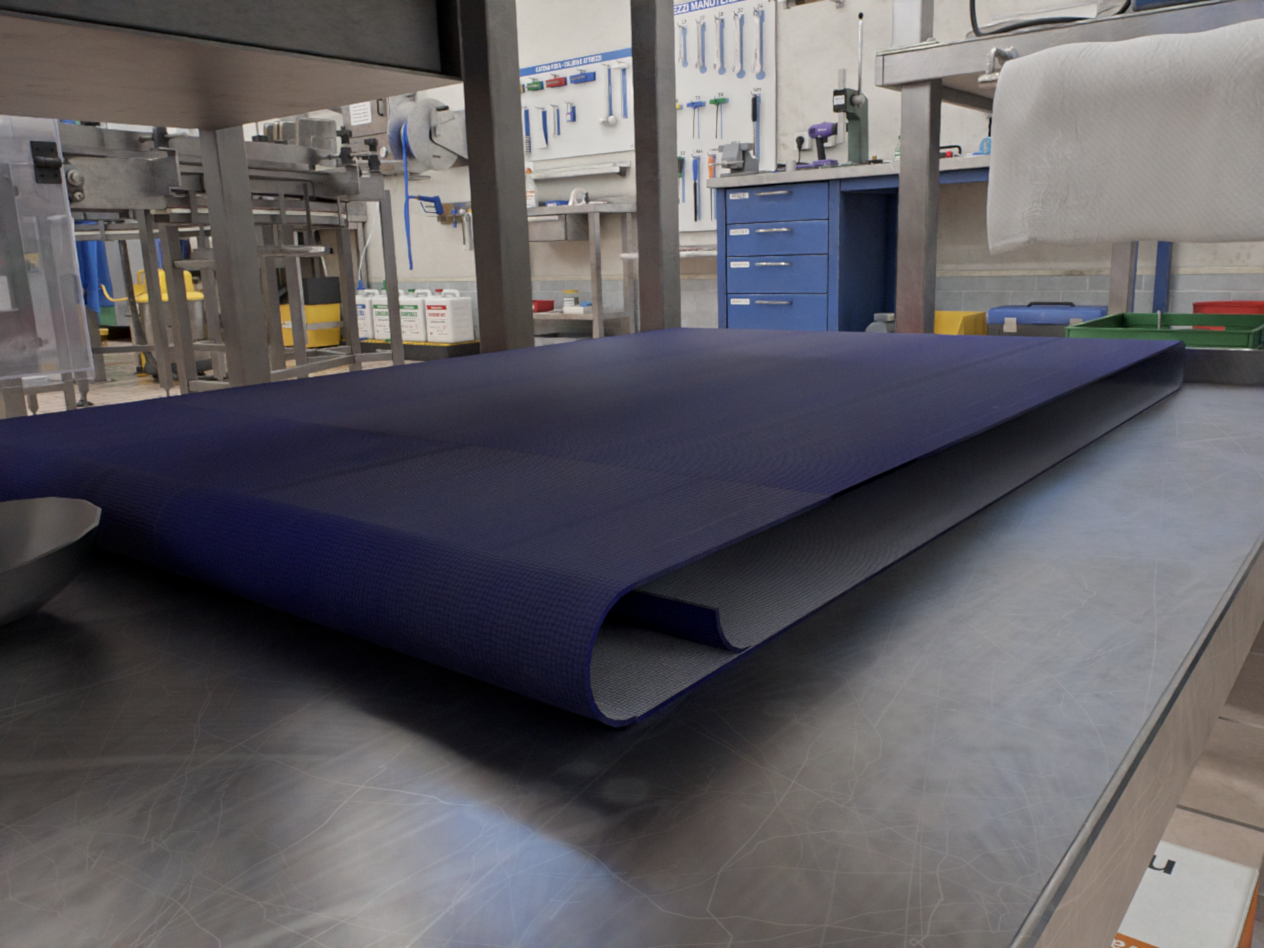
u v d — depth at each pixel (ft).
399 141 18.875
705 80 15.803
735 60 15.263
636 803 0.515
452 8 2.649
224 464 0.966
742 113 15.507
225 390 1.526
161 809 0.524
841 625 0.746
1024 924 0.319
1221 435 1.392
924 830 0.483
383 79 2.606
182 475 0.922
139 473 0.942
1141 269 12.497
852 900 0.433
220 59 2.282
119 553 0.936
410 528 0.716
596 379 1.510
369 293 22.207
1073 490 1.118
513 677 0.602
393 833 0.495
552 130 17.996
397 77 2.584
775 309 13.617
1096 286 12.865
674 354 1.831
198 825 0.508
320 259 23.126
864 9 14.076
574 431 1.079
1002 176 3.656
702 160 16.119
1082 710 0.600
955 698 0.621
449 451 0.994
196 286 23.773
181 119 3.202
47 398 15.974
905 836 0.479
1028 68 3.560
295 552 0.738
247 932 0.426
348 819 0.509
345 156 10.168
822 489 0.788
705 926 0.420
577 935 0.417
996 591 0.807
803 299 13.323
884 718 0.598
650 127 2.459
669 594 0.813
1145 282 12.502
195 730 0.612
